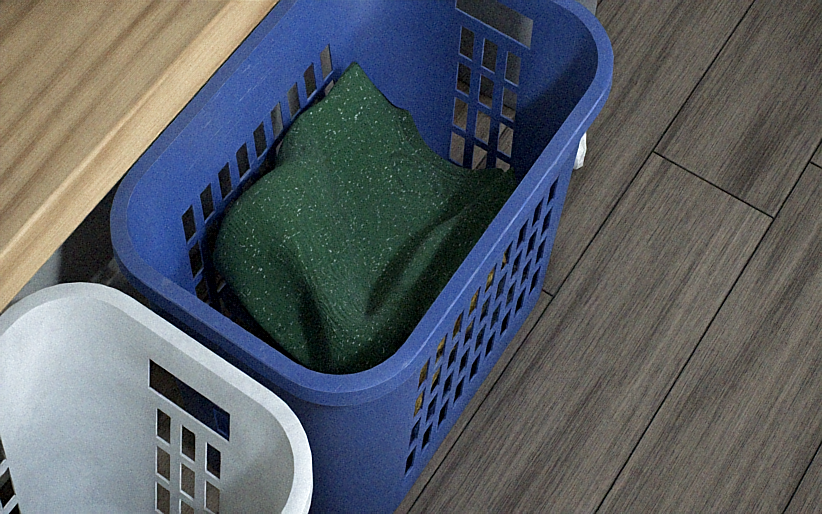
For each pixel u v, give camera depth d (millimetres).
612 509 2276
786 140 2631
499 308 2318
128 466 2171
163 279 2104
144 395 2109
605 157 2614
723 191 2576
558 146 2220
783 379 2389
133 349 2091
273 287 2260
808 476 2302
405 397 2125
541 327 2439
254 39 2328
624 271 2494
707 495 2287
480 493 2290
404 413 2146
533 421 2352
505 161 2501
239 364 2112
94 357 2121
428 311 2076
